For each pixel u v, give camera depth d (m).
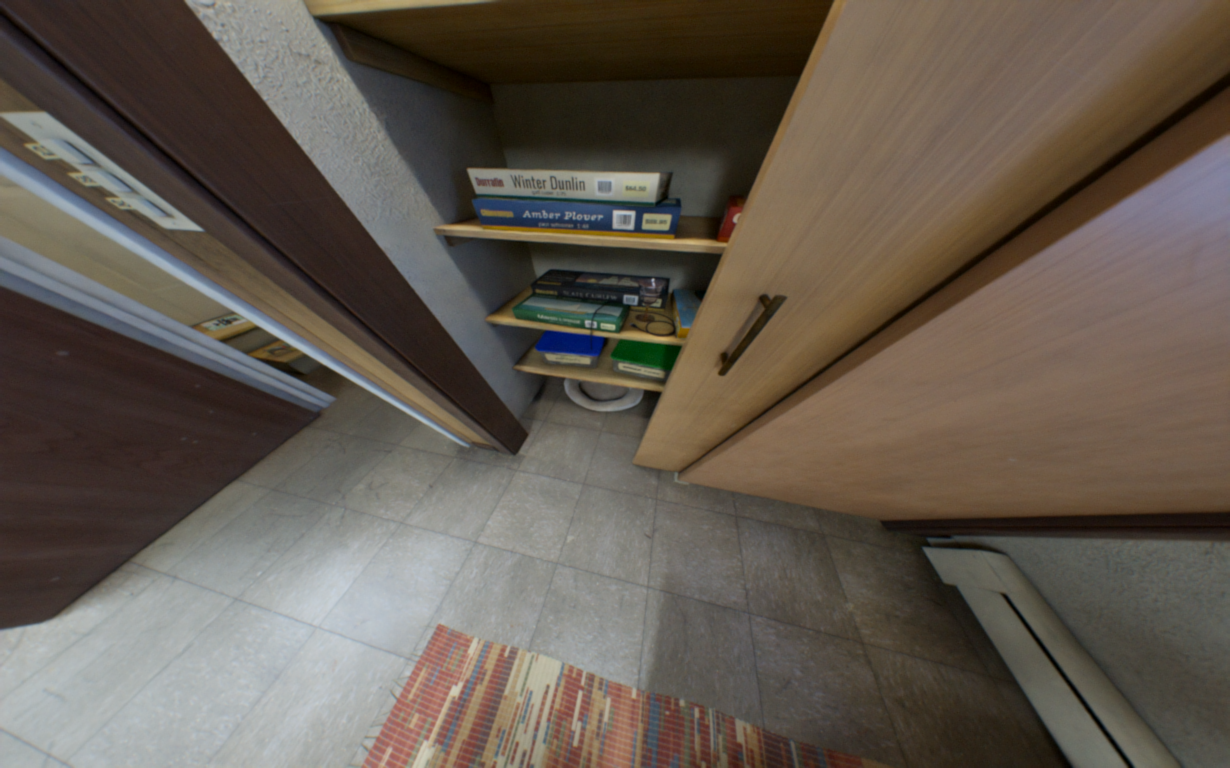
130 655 0.650
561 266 1.028
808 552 0.847
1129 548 0.548
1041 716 0.561
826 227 0.216
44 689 0.607
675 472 1.058
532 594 0.754
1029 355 0.243
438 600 0.740
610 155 0.692
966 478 0.493
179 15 0.210
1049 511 0.549
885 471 0.541
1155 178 0.139
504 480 1.023
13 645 0.660
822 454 0.531
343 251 0.353
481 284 0.773
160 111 0.212
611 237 0.520
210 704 0.594
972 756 0.556
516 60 0.464
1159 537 0.475
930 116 0.156
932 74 0.144
